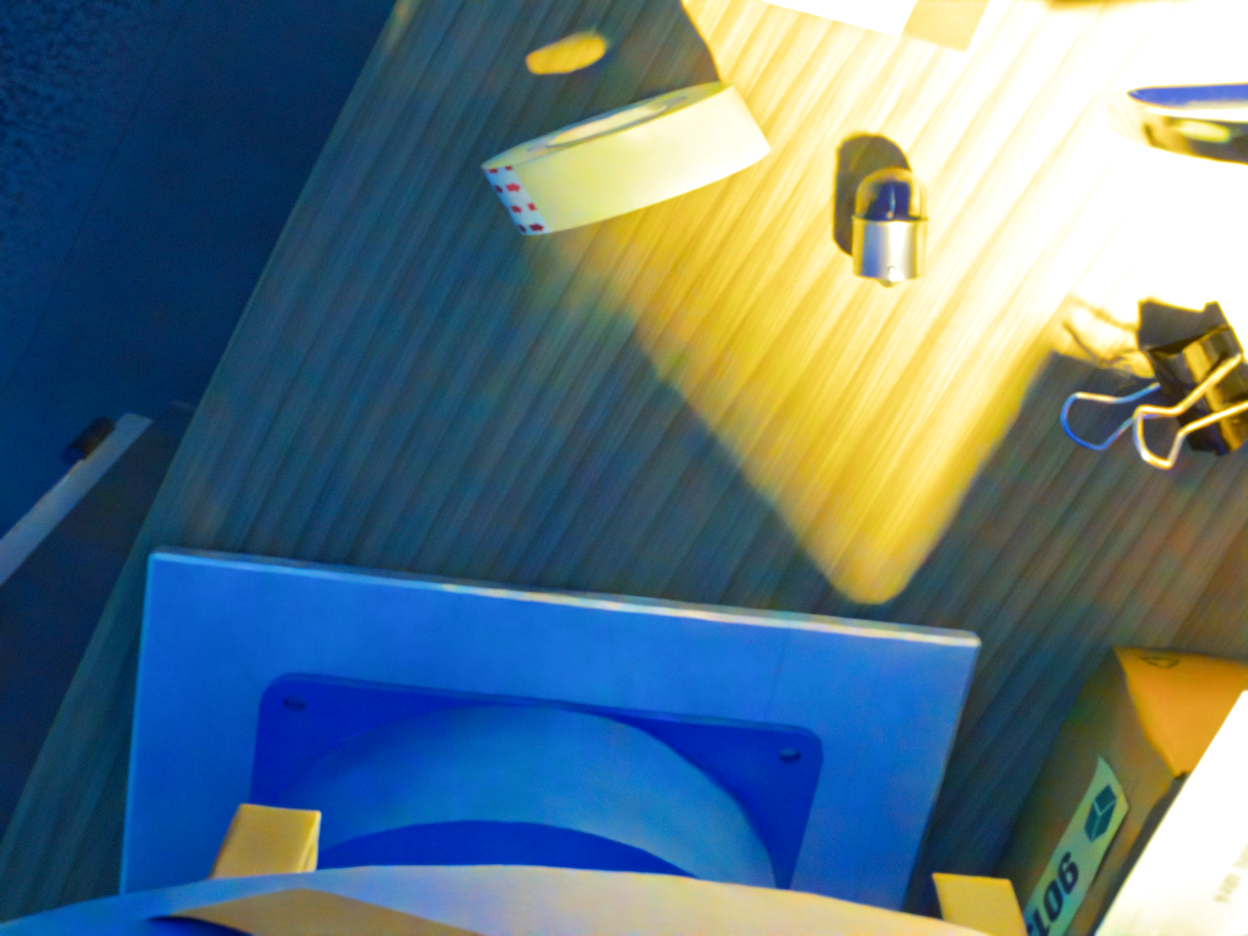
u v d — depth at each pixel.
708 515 0.534
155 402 1.463
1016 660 0.548
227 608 0.534
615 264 0.511
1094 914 0.479
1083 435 0.525
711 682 0.540
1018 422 0.524
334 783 0.515
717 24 0.490
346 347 0.519
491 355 0.520
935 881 0.119
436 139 0.500
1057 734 0.554
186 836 0.559
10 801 0.799
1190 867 0.466
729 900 0.086
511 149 0.487
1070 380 0.520
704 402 0.523
